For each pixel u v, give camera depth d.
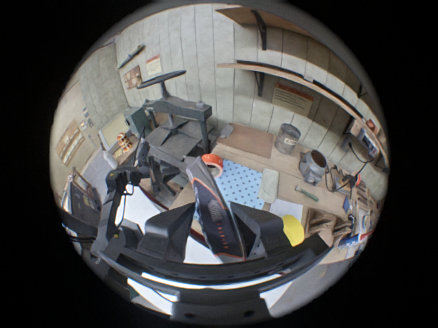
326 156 0.570
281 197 0.430
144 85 0.336
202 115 0.459
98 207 0.992
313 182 0.419
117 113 1.309
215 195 0.126
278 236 0.055
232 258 0.084
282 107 0.560
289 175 0.498
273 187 0.448
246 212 0.088
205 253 0.282
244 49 0.399
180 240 0.080
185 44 0.466
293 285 0.398
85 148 1.482
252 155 0.589
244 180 0.492
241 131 0.715
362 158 0.308
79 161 1.286
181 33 0.384
